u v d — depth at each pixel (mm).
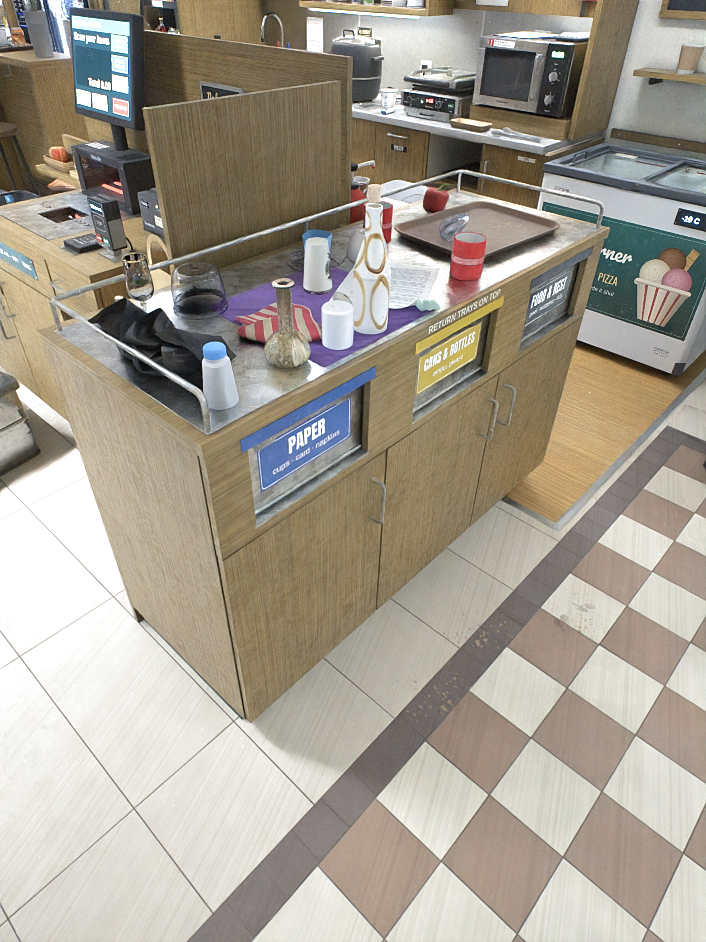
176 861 1426
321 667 1822
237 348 1252
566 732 1679
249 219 1583
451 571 2116
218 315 1366
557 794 1553
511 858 1441
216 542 1169
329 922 1340
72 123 3646
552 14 3284
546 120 3131
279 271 1563
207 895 1376
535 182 3165
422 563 1971
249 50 1795
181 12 4144
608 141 3393
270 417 1098
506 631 1929
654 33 3032
